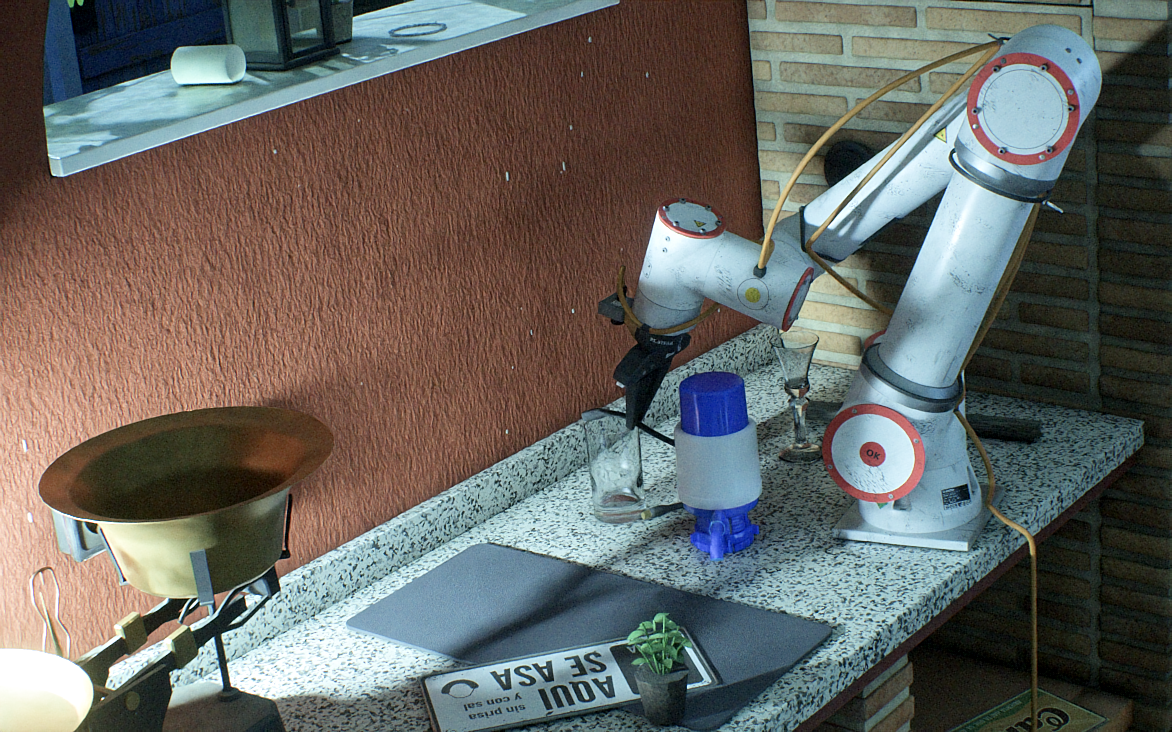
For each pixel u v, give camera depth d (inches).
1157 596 106.52
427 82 93.06
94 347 80.42
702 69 109.37
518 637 86.96
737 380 91.73
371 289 92.27
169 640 73.81
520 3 100.04
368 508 94.23
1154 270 100.27
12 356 77.32
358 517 93.79
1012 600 112.82
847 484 86.95
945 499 91.80
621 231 105.94
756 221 115.48
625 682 82.14
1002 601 113.30
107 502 76.93
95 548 80.28
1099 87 82.01
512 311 100.14
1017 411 106.23
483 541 97.35
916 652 117.12
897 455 85.54
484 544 96.55
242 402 87.13
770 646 83.87
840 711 86.74
